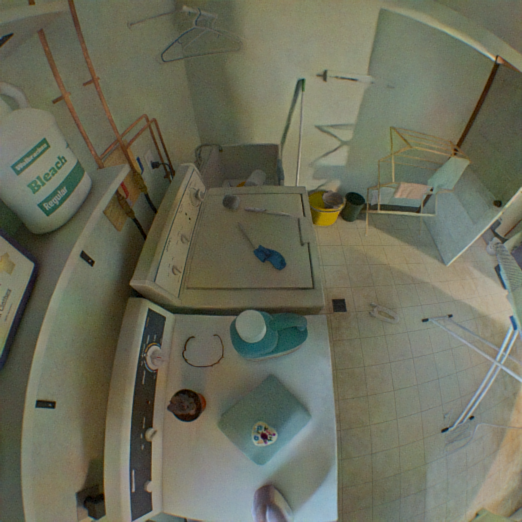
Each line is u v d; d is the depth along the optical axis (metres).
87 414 0.419
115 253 0.691
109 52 0.439
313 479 0.427
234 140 1.637
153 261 0.660
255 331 0.429
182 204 0.862
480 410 1.062
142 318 0.565
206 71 1.133
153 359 0.544
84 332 0.499
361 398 1.278
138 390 0.469
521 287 0.768
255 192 1.097
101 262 0.611
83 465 0.314
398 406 1.215
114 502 0.242
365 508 0.784
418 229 2.182
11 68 0.148
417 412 1.166
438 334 1.505
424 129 1.435
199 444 0.486
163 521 0.514
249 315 0.448
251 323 0.438
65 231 0.273
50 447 0.242
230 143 1.659
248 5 0.767
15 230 0.280
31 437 0.107
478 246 2.060
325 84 1.234
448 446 0.956
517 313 0.687
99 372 0.530
